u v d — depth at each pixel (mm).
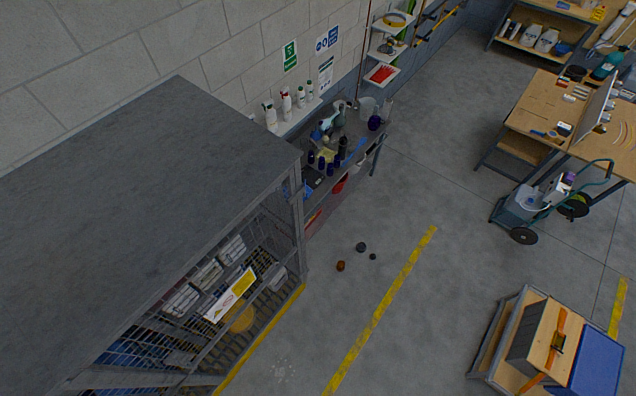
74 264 927
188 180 1107
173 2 1261
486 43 5239
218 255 1930
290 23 1891
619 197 3509
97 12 1072
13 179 1097
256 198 1106
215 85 1677
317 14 2056
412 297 2848
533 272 2999
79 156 1161
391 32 2650
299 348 2597
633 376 2520
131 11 1155
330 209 3130
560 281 2954
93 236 979
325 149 2643
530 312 2280
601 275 2993
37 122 1105
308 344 2615
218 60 1603
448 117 4204
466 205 3417
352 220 3289
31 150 1137
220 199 1064
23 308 855
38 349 799
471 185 3571
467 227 3264
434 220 3305
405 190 3517
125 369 1031
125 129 1243
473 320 2744
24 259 934
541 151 3270
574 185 3594
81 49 1095
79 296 875
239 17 1564
